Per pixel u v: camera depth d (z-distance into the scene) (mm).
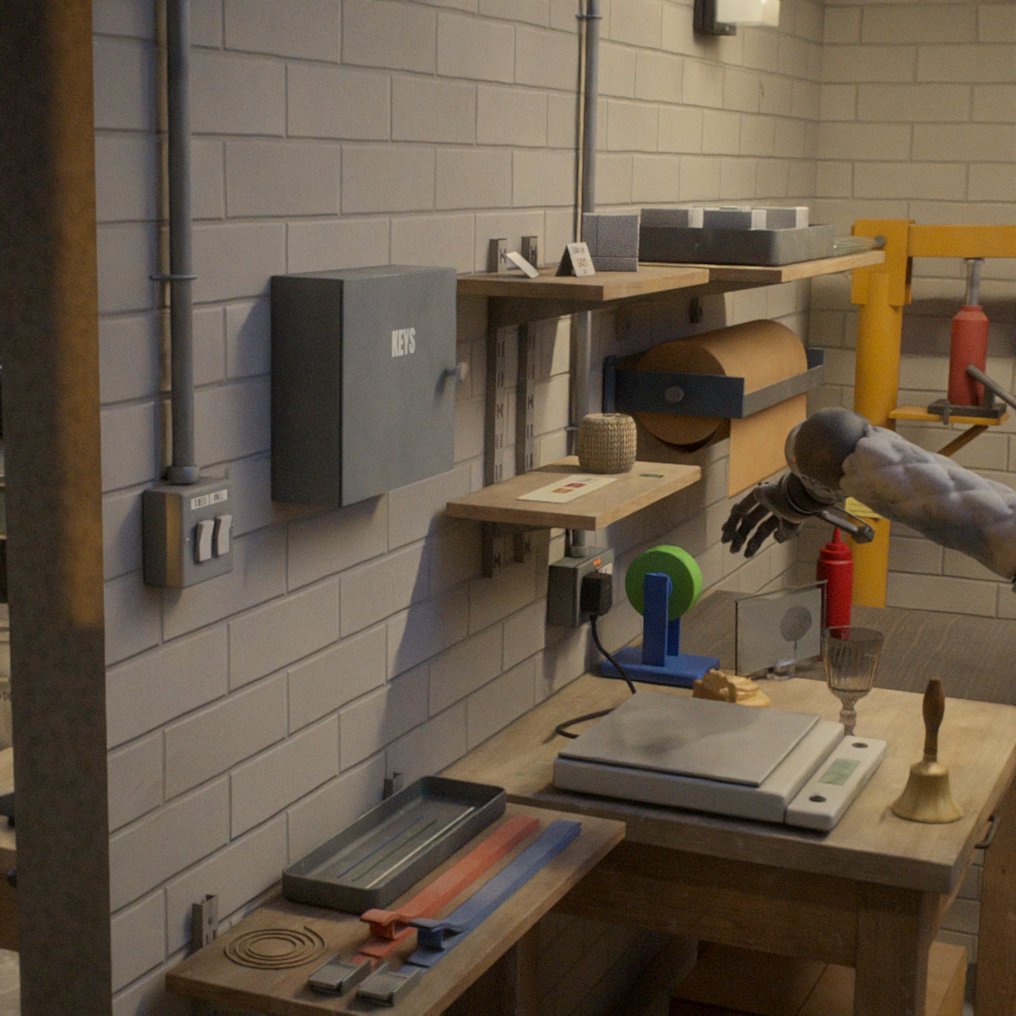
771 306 3492
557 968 2712
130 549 1600
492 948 1754
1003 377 3643
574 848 2011
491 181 2240
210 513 1636
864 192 3692
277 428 1800
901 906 2052
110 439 1558
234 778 1799
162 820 1686
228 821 1796
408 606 2130
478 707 2348
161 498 1599
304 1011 1630
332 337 1761
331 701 1973
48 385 1558
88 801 1611
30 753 1628
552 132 2406
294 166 1801
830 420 2020
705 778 2109
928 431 3717
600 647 2555
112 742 1601
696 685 2557
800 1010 2755
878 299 3494
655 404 2671
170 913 1713
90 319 1530
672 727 2274
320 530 1916
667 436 2690
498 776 2242
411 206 2045
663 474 2386
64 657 1597
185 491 1601
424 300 1914
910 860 2003
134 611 1614
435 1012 1640
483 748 2349
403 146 2014
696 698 2400
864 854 2023
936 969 2905
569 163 2471
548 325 2453
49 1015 1667
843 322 3750
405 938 1767
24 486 1584
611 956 2943
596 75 2465
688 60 2899
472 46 2155
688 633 2943
